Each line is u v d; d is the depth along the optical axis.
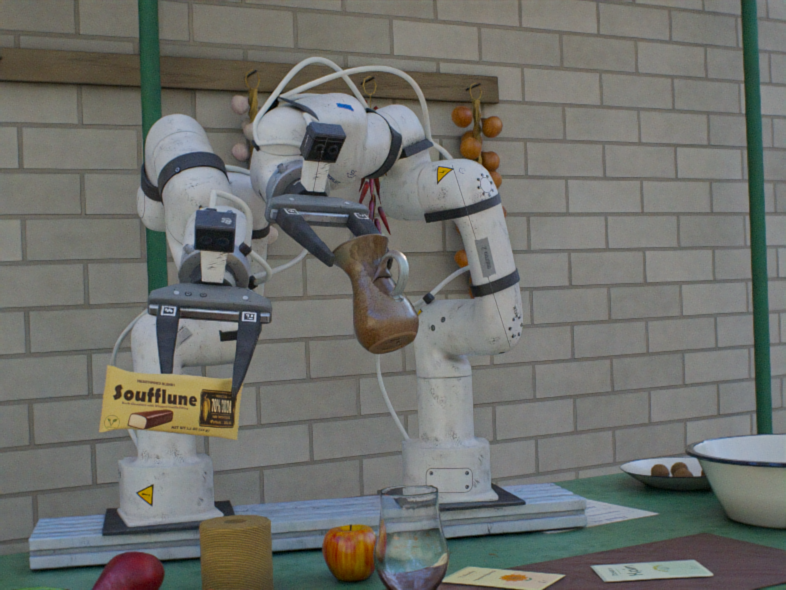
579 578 1.417
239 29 2.776
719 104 3.494
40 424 2.548
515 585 1.383
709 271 3.467
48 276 2.559
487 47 3.106
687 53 3.437
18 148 2.531
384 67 1.524
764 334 3.367
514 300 1.640
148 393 1.134
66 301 2.578
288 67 2.812
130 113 2.650
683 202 3.422
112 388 1.115
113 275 2.628
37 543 1.554
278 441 2.812
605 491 2.004
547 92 3.196
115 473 2.625
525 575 1.426
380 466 2.942
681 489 1.977
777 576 1.384
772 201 3.594
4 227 2.516
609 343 3.287
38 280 2.549
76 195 2.590
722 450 1.845
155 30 2.526
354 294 1.303
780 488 1.611
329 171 1.550
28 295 2.539
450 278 1.741
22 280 2.533
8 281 2.519
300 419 2.840
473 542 1.645
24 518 2.529
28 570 1.565
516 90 3.148
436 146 1.667
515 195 3.142
